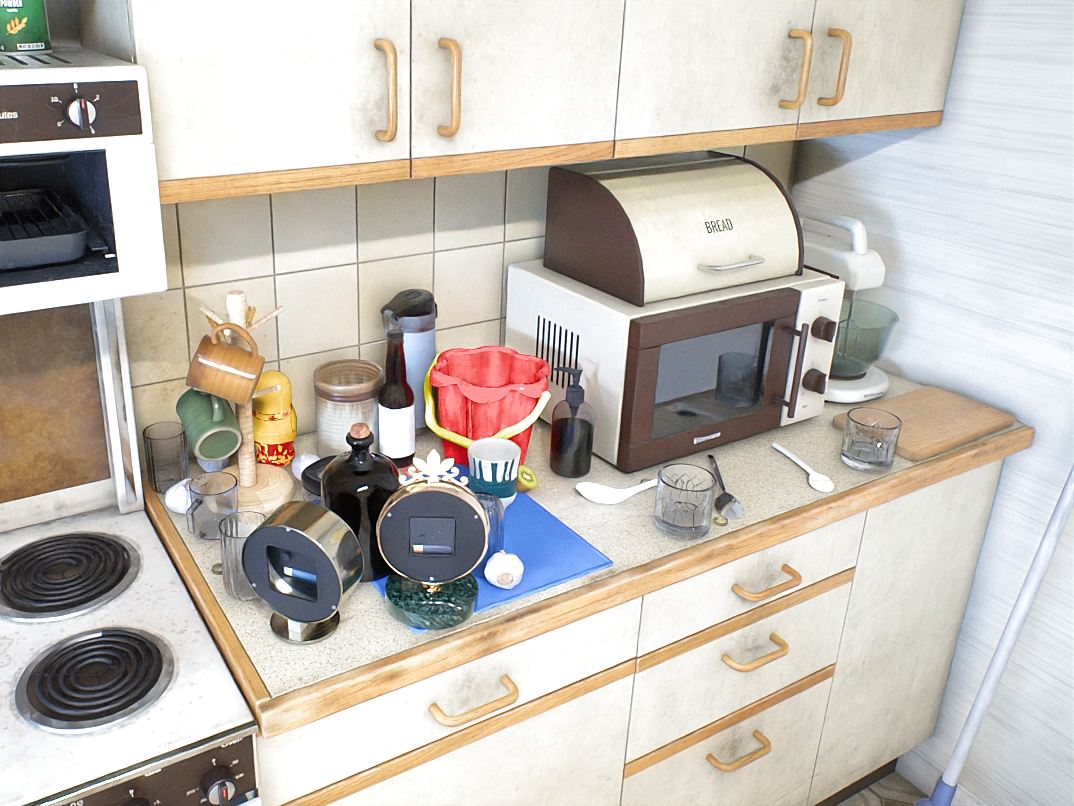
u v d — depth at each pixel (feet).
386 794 4.032
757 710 5.306
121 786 3.215
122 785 3.215
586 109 4.461
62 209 3.845
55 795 3.108
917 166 6.013
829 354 5.515
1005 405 5.768
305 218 5.049
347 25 3.754
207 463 4.978
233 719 3.426
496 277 5.802
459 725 3.911
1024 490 5.751
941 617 6.080
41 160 3.264
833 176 6.569
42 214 3.688
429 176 4.150
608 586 4.123
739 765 5.144
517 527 4.550
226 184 3.709
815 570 5.150
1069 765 5.786
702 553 4.377
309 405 5.433
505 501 4.601
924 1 5.394
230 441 4.577
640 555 4.344
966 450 5.344
